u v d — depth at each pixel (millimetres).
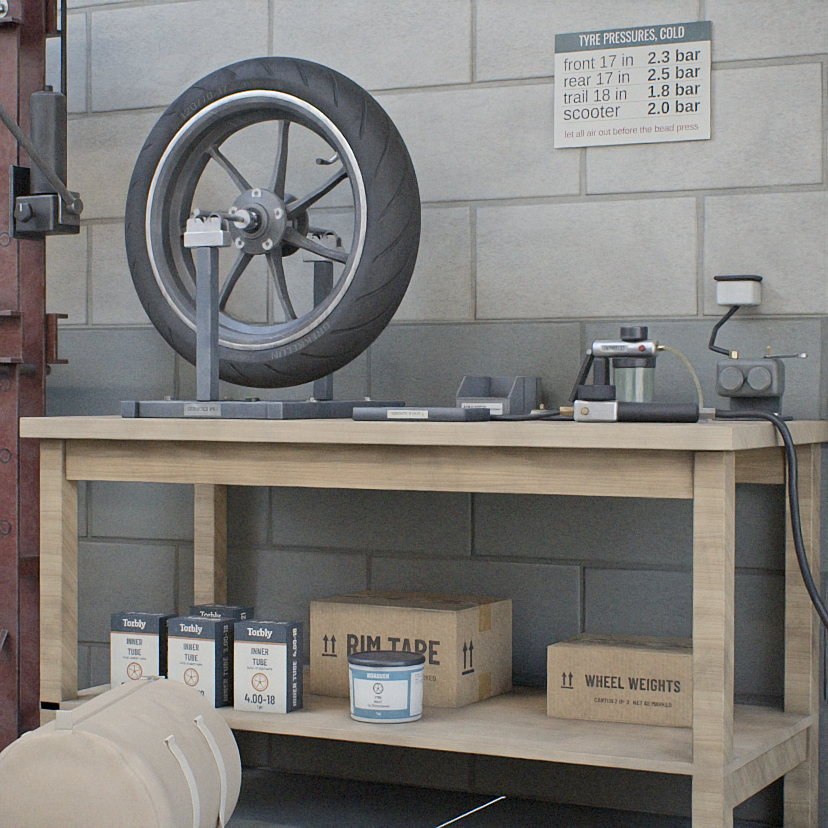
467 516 3555
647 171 3381
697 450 2753
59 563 3285
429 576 3595
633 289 3397
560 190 3460
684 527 3360
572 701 3132
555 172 3463
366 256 3222
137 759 2626
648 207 3382
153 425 3154
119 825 2600
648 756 2814
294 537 3729
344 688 3340
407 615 3276
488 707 3243
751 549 3303
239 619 3417
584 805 3457
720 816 2743
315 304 3549
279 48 3728
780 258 3271
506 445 2859
